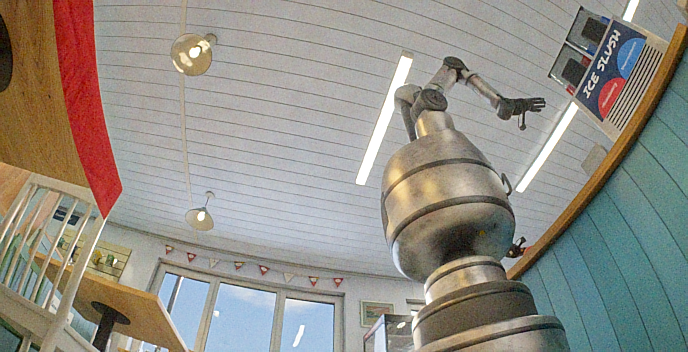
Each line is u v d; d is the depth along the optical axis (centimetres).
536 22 168.5
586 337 66.7
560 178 263.9
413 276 85.3
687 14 34.9
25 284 111.6
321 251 336.9
